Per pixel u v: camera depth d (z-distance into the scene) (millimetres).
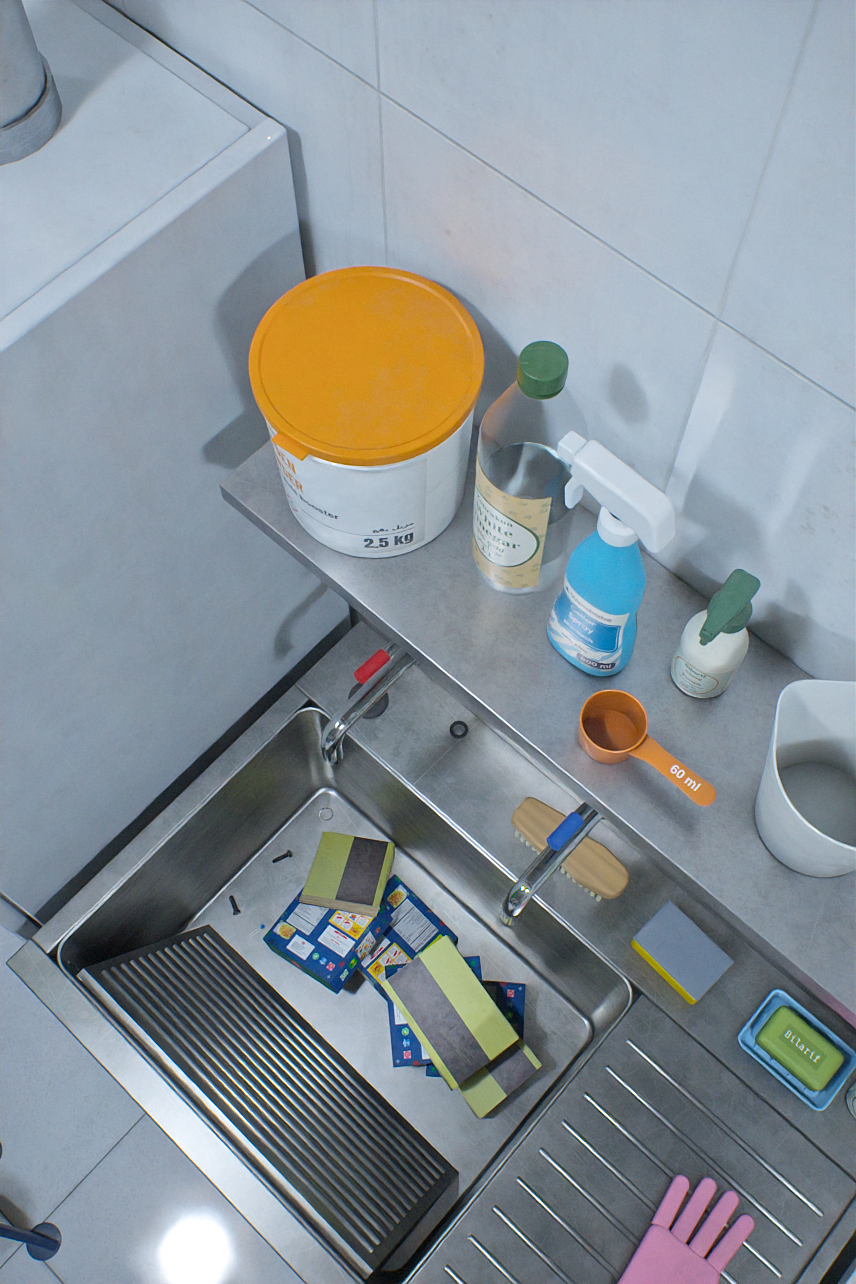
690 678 1007
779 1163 1448
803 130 672
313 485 999
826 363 781
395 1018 1700
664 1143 1457
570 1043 1782
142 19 1072
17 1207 2247
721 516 976
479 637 1059
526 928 1696
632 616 969
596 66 744
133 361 1040
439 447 957
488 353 1051
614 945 1545
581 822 1239
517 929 1735
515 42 777
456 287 1016
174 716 1541
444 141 895
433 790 1629
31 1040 2367
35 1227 2230
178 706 1531
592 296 898
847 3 603
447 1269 1399
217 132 1003
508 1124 1737
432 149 912
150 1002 1584
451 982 1697
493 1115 1742
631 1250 1410
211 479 1253
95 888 1576
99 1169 2273
